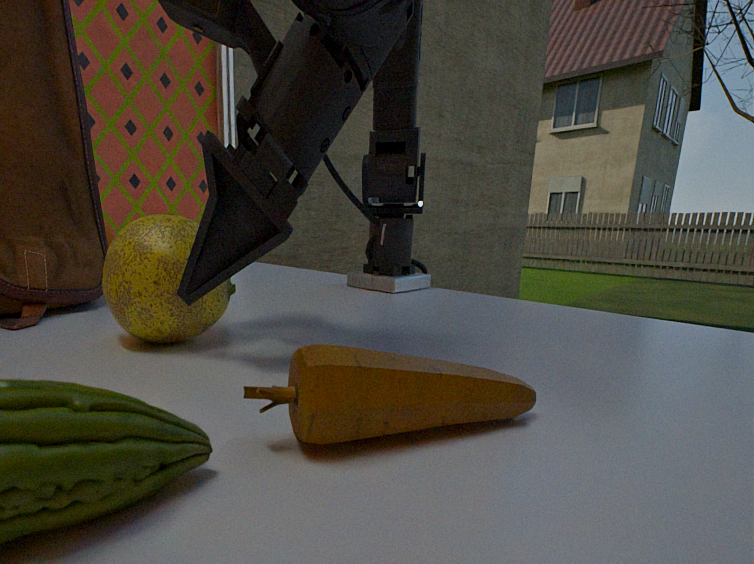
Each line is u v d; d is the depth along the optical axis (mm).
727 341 331
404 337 329
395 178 511
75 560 110
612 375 252
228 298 305
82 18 725
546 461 159
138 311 272
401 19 253
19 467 100
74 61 382
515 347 307
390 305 457
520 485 144
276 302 465
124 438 119
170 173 870
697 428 187
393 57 473
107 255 280
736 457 164
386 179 514
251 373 247
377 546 116
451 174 3646
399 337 329
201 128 899
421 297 509
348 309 432
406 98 483
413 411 165
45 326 348
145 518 126
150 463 124
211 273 262
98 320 371
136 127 812
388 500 135
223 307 298
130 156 813
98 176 781
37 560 110
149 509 130
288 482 144
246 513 129
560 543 118
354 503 134
